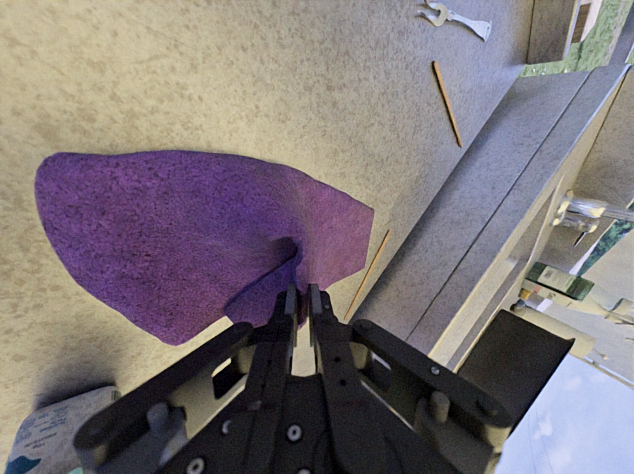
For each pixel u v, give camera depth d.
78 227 0.097
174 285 0.137
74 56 0.085
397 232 0.294
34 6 0.076
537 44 0.290
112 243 0.107
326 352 0.081
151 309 0.127
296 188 0.147
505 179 0.295
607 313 0.633
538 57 0.301
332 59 0.146
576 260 0.632
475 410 0.066
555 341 0.562
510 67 0.293
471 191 0.314
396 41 0.169
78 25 0.083
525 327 0.605
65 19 0.081
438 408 0.068
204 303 0.156
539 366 0.560
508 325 0.627
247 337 0.096
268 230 0.113
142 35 0.093
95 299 0.122
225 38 0.109
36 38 0.079
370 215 0.226
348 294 0.284
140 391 0.070
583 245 0.561
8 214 0.091
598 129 0.320
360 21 0.146
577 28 0.350
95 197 0.094
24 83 0.081
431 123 0.239
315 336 0.102
